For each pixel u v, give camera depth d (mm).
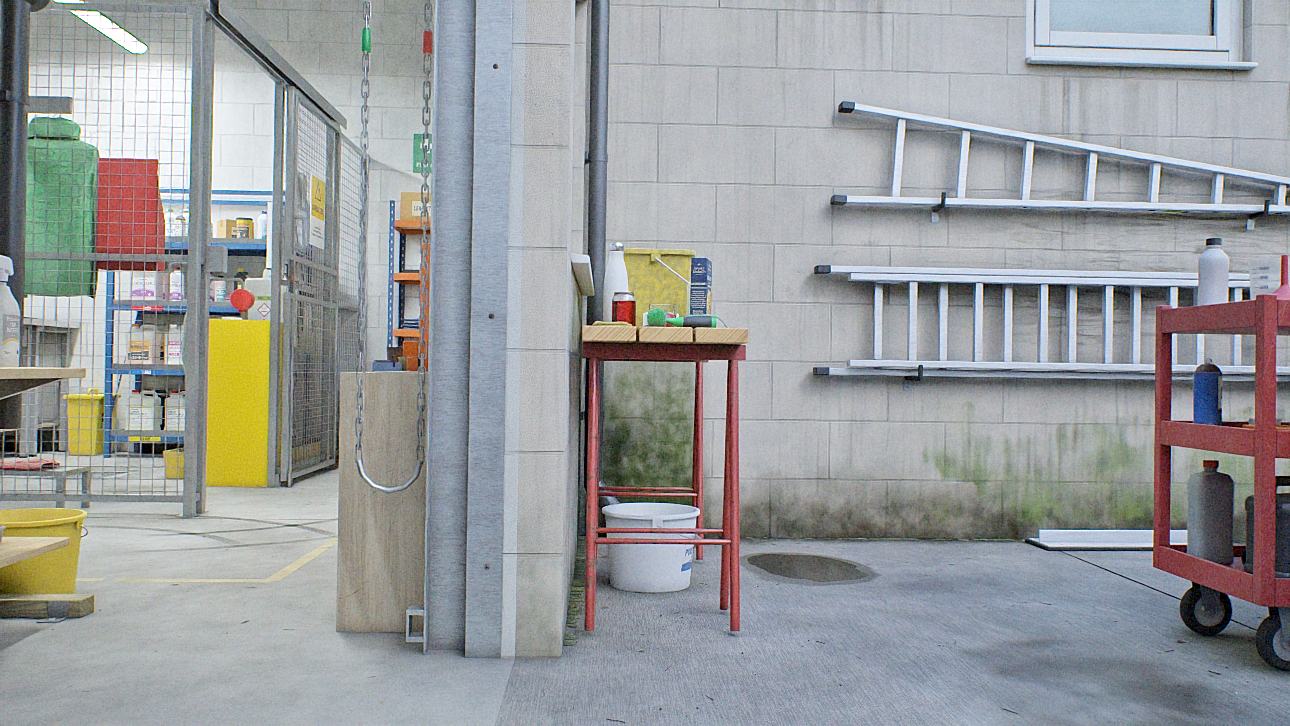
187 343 4385
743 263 4084
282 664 2264
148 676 2163
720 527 4069
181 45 7542
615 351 2659
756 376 4082
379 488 2445
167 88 7535
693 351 2668
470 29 2416
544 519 2349
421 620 2552
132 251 4383
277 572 3256
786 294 4090
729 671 2263
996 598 3042
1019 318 4129
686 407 4068
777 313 4088
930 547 3914
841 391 4095
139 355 7074
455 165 2411
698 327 2695
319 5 7588
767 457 4080
